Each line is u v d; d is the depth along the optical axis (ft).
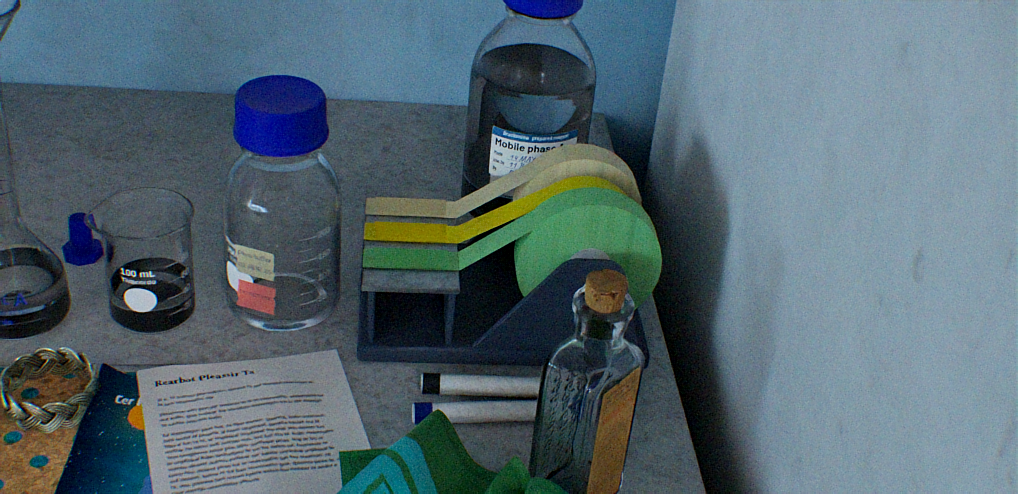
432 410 2.246
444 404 2.257
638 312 2.542
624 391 1.990
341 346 2.430
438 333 2.418
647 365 2.440
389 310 2.464
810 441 1.968
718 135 2.577
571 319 2.368
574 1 2.596
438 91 3.301
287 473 2.114
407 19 3.181
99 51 3.169
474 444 2.235
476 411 2.257
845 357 1.834
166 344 2.385
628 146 3.436
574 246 2.345
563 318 2.366
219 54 3.197
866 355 1.756
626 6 3.204
